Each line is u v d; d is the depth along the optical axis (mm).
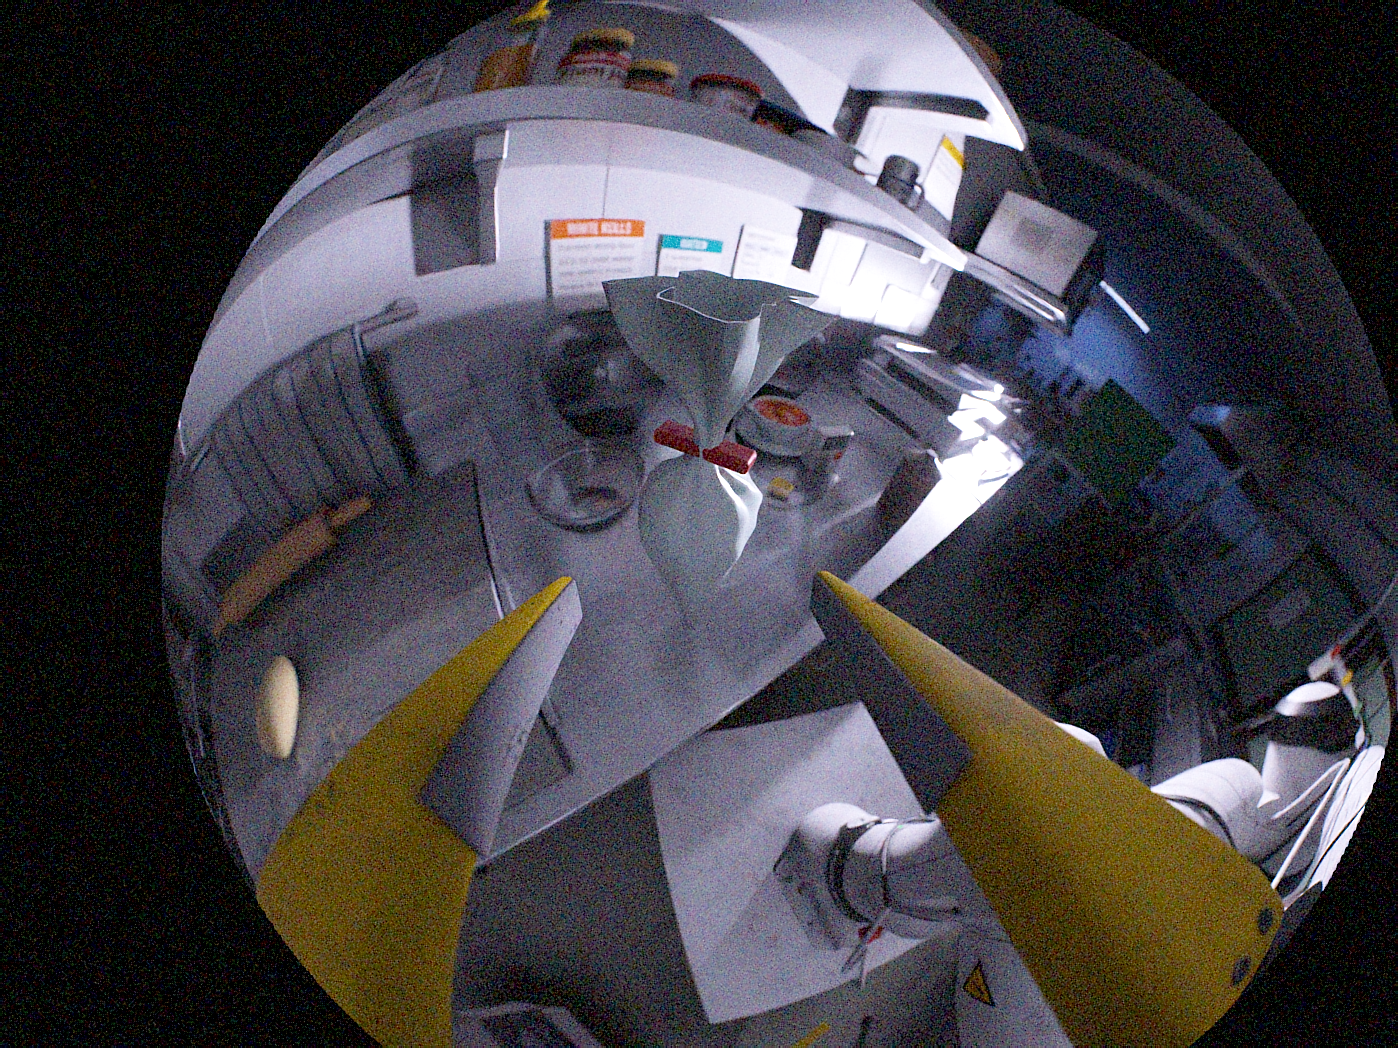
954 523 682
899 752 53
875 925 166
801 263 632
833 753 450
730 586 432
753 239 514
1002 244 675
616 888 686
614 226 347
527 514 399
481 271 265
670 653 358
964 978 87
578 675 310
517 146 98
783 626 420
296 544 150
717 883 304
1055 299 655
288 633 132
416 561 280
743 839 348
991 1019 53
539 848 675
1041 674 1710
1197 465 2285
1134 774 801
